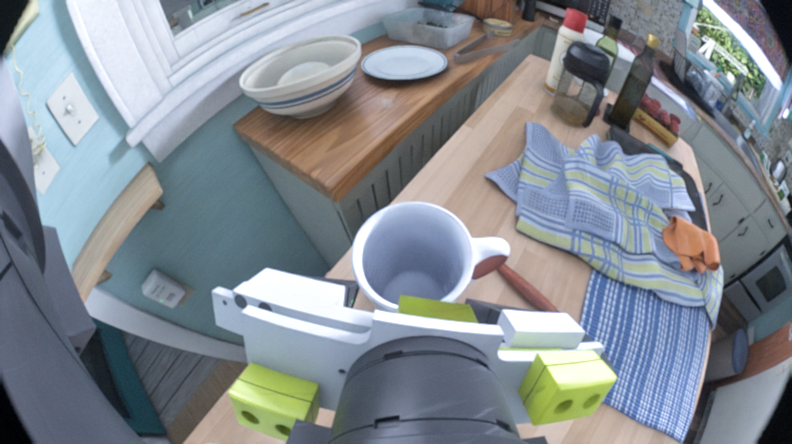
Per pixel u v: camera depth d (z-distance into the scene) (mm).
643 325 229
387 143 417
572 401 60
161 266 461
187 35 309
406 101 457
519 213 339
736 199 555
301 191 519
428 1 662
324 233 671
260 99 362
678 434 113
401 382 58
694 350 179
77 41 102
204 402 891
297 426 52
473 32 684
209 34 347
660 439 128
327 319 90
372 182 477
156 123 306
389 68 527
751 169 380
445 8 589
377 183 506
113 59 184
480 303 153
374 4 577
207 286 617
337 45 451
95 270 225
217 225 574
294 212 747
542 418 61
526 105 489
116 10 134
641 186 305
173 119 350
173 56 311
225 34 360
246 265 727
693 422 442
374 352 76
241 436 204
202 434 197
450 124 660
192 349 616
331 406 87
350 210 474
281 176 543
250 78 404
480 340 77
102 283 313
